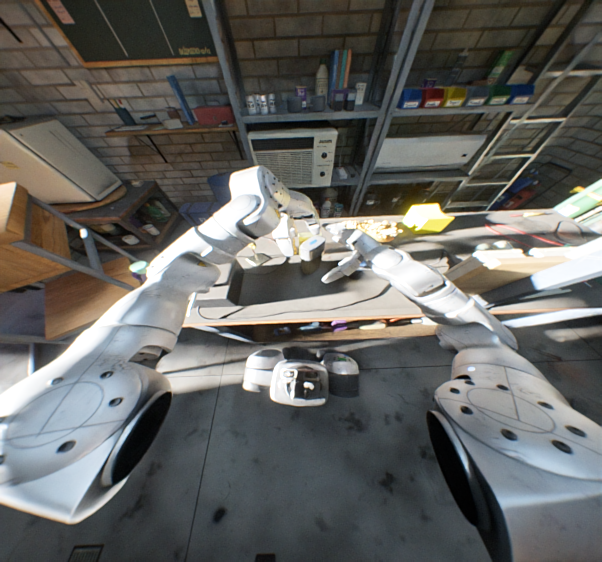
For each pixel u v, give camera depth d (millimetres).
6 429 85
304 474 783
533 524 69
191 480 781
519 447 85
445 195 2015
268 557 644
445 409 113
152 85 1134
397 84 922
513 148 1573
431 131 1428
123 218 1351
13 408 91
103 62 1031
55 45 980
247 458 819
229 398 969
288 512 718
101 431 94
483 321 211
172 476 790
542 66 1035
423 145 1259
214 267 240
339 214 1801
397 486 753
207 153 1516
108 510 734
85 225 1802
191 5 875
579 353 1064
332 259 510
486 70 1129
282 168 1228
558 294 416
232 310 413
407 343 1129
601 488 72
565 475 75
